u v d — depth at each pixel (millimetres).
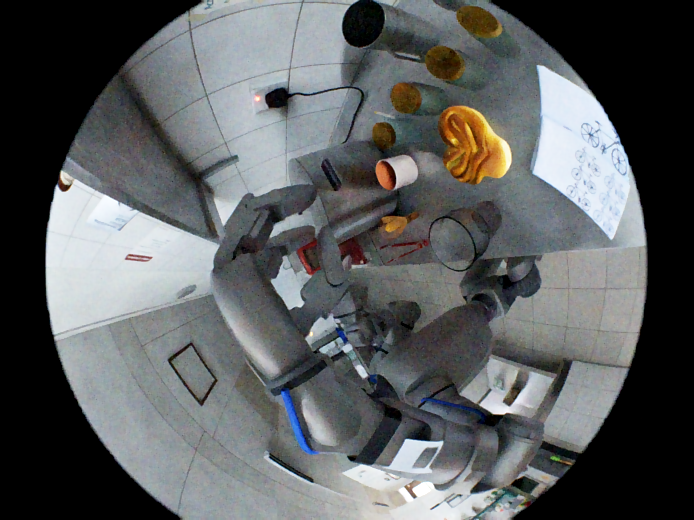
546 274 681
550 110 69
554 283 633
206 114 254
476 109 192
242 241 121
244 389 2439
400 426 86
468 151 234
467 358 306
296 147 635
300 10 84
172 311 1753
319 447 79
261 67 213
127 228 329
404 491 5939
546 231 191
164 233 557
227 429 1380
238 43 116
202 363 1842
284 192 130
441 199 398
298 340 105
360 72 329
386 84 306
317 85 351
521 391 838
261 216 120
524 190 202
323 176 413
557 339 635
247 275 98
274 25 107
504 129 173
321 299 130
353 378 5852
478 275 560
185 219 298
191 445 715
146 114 118
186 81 129
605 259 234
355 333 427
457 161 270
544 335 755
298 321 121
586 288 394
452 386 222
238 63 169
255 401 2481
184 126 238
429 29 100
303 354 103
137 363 762
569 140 69
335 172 391
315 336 6383
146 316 1197
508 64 72
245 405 2133
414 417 95
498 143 183
